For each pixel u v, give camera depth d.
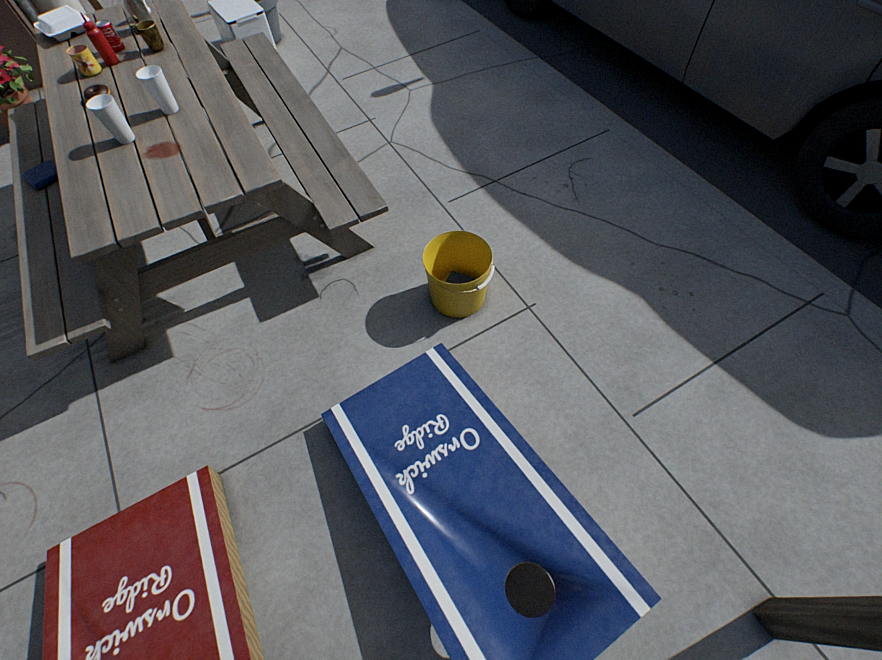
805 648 1.471
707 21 2.384
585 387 1.975
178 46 2.172
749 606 1.536
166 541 1.602
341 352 2.121
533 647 1.277
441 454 1.679
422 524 1.530
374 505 1.593
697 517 1.687
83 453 1.922
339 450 1.879
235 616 1.422
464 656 1.286
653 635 1.507
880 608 1.086
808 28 2.027
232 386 2.054
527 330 2.137
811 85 2.112
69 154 1.775
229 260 2.086
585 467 1.799
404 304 2.246
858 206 2.245
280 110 2.409
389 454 1.708
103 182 1.681
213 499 1.679
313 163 2.173
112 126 1.717
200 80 2.008
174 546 1.587
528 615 1.551
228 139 1.779
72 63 2.138
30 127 2.431
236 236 2.008
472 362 2.063
